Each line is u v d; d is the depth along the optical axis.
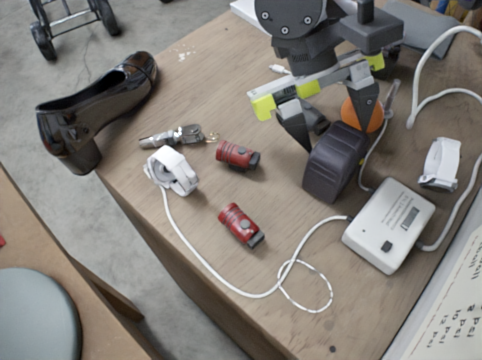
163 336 1.165
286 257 0.383
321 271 0.373
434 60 0.563
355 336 0.334
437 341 0.218
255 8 0.275
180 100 0.525
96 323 0.349
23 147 1.669
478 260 0.251
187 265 0.527
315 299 0.357
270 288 0.365
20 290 0.349
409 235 0.359
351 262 0.377
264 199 0.425
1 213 0.426
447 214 0.403
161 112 0.513
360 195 0.423
